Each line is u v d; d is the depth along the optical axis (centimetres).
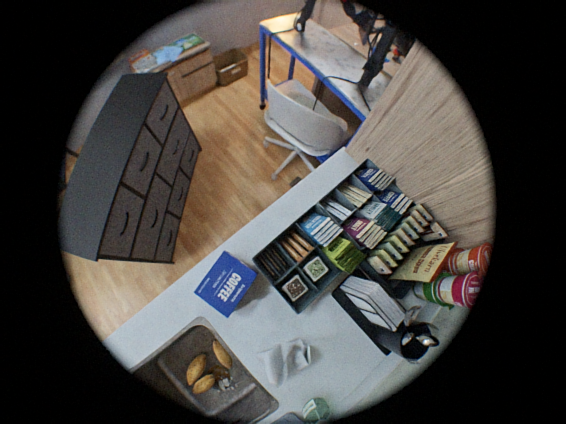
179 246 140.4
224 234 145.2
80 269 128.5
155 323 49.5
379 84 96.1
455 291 39.5
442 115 36.2
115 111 84.3
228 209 151.0
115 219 75.4
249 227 59.3
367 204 60.4
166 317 50.3
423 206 52.8
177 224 136.0
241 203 153.1
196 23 139.8
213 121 174.7
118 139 79.6
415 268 45.9
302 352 48.2
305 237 56.6
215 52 176.9
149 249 103.5
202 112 177.2
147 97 87.5
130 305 125.3
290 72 160.2
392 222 53.7
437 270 40.4
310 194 63.8
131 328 48.4
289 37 103.5
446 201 48.3
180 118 119.4
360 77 96.5
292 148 159.0
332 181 65.7
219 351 59.8
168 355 62.3
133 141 79.7
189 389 59.1
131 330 48.2
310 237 55.8
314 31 107.5
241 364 48.0
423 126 41.5
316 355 49.9
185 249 140.1
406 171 53.7
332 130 99.3
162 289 130.7
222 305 46.2
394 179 59.4
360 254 50.1
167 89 98.7
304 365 45.7
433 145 42.3
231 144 168.4
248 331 50.8
